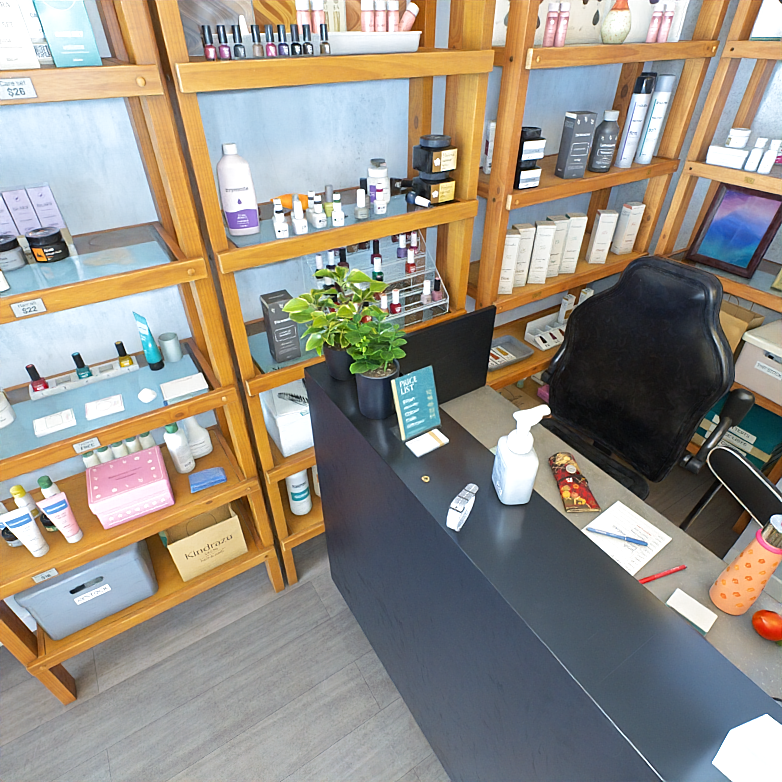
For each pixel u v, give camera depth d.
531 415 0.822
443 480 0.958
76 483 1.493
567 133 1.524
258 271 1.544
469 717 1.070
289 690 1.618
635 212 1.892
